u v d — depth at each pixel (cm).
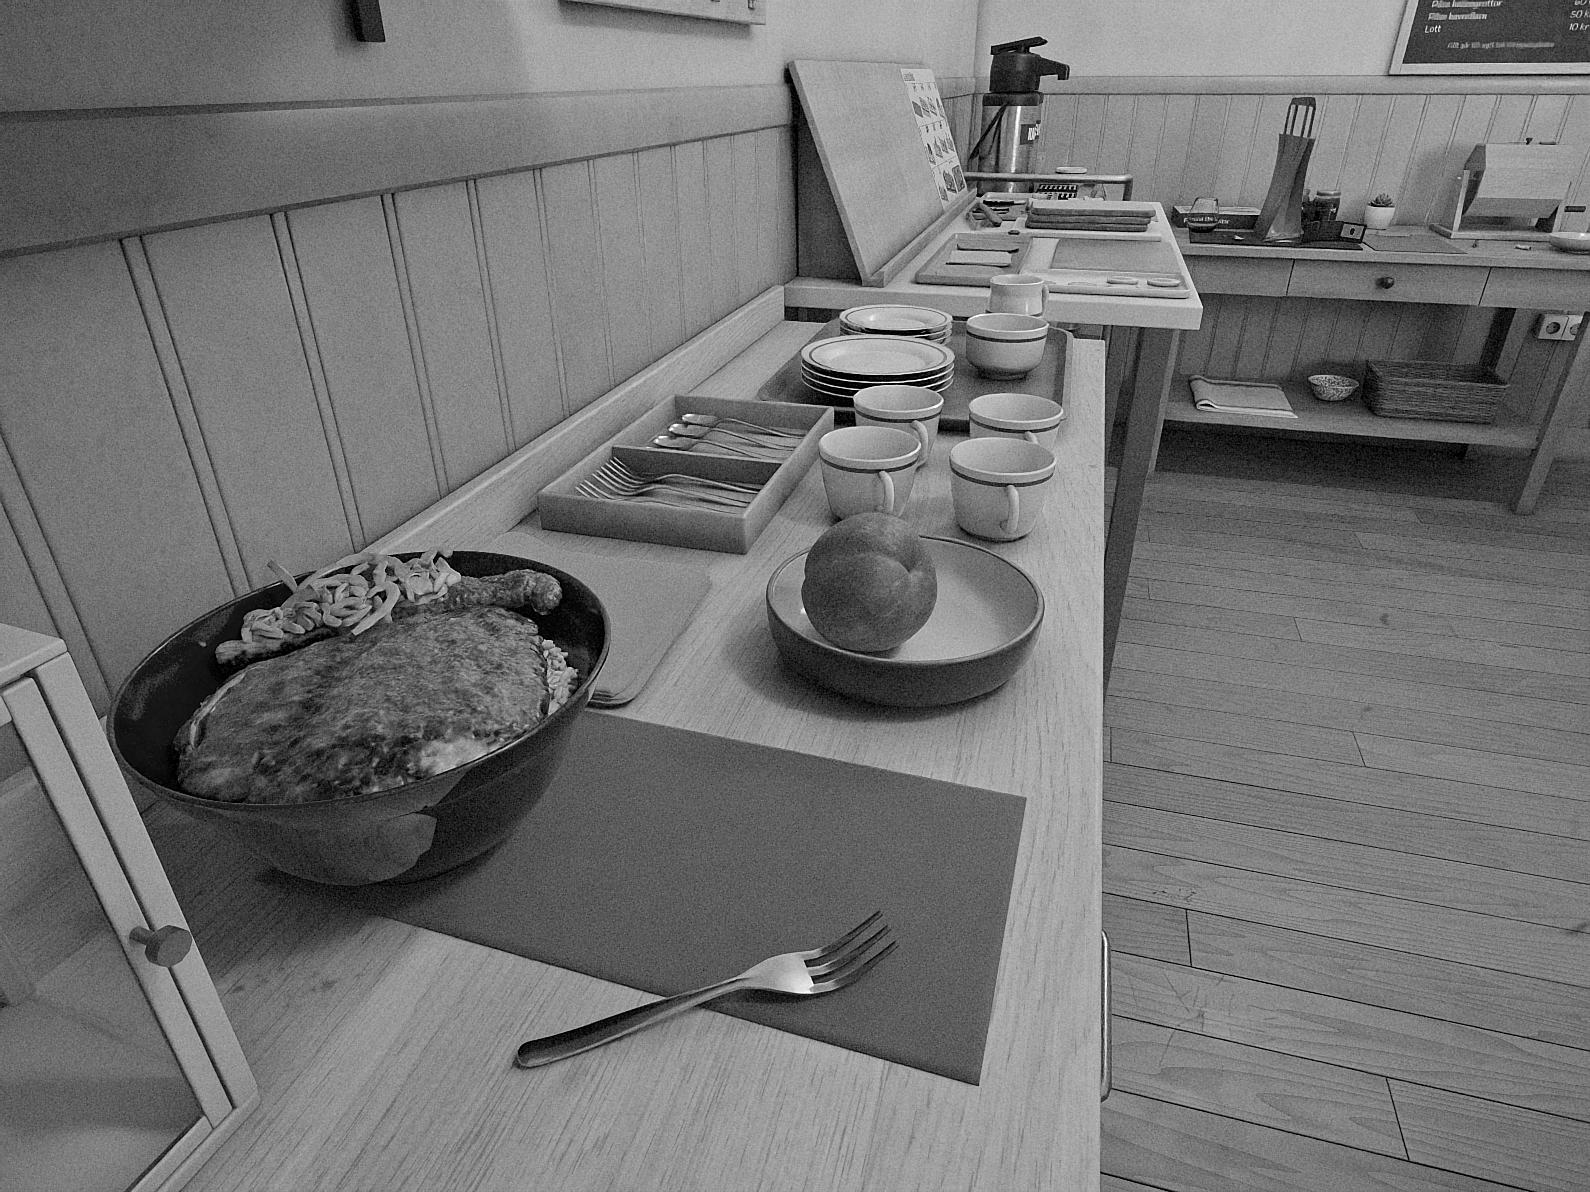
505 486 75.1
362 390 61.0
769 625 63.4
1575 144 288.4
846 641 56.6
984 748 51.8
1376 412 301.9
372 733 37.6
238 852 45.1
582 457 86.7
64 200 41.1
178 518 49.3
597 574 67.5
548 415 83.5
